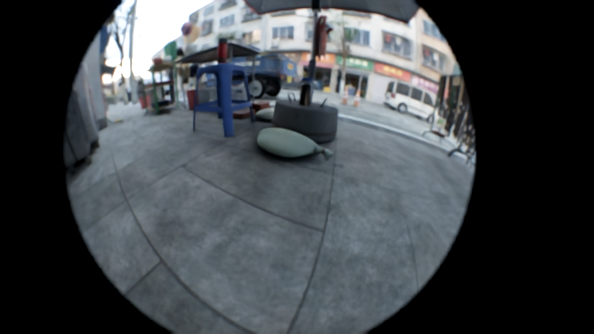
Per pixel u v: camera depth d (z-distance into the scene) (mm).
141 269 145
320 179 493
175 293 132
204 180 459
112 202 266
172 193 377
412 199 347
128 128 1005
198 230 281
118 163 467
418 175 483
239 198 399
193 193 394
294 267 219
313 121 726
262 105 1390
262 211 359
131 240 194
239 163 571
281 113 809
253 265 222
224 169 526
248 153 652
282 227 314
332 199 400
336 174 522
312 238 282
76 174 283
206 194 398
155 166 496
